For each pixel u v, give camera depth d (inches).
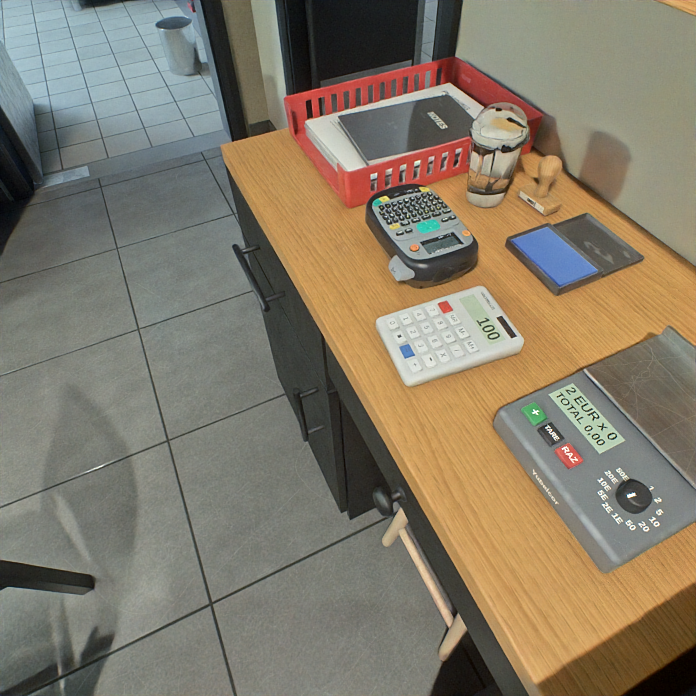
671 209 25.39
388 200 25.74
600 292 24.18
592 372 18.79
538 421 17.89
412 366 20.96
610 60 25.56
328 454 39.11
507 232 27.18
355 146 30.90
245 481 50.88
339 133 32.08
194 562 46.05
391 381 21.23
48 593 44.71
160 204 81.08
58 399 57.76
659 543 16.82
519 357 21.85
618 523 15.68
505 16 30.97
